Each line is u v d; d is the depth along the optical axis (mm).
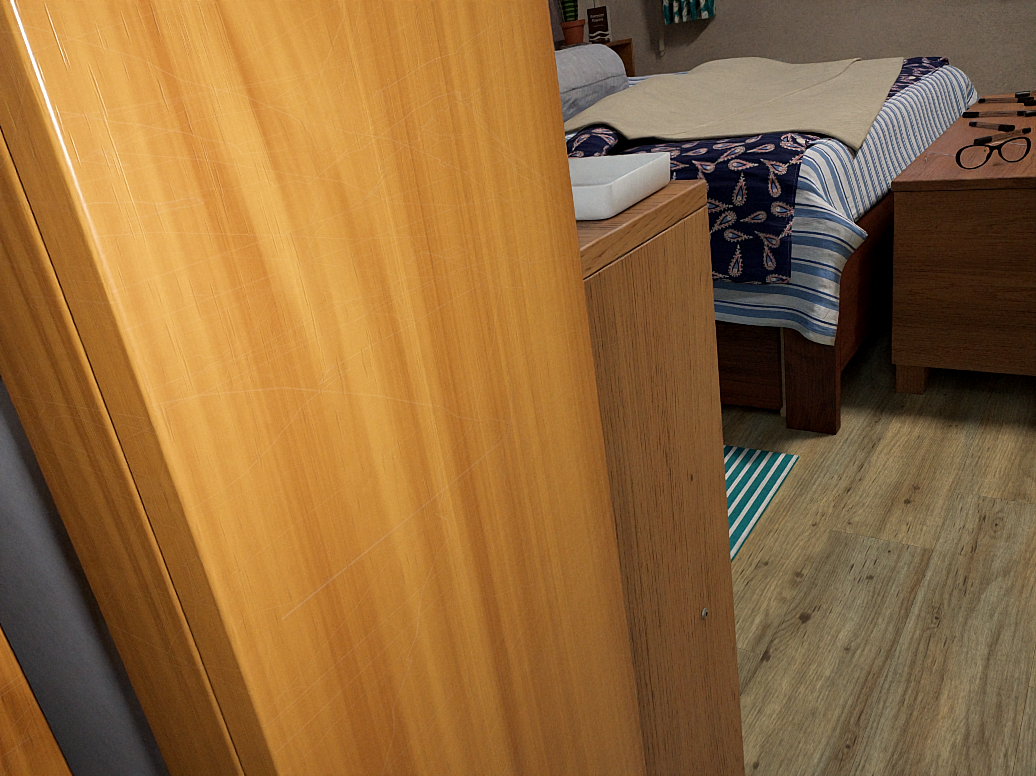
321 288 208
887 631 1158
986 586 1210
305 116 199
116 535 212
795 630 1188
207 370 184
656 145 1767
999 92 3649
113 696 306
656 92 2239
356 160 213
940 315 1681
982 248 1589
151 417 176
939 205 1601
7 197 173
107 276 164
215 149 180
